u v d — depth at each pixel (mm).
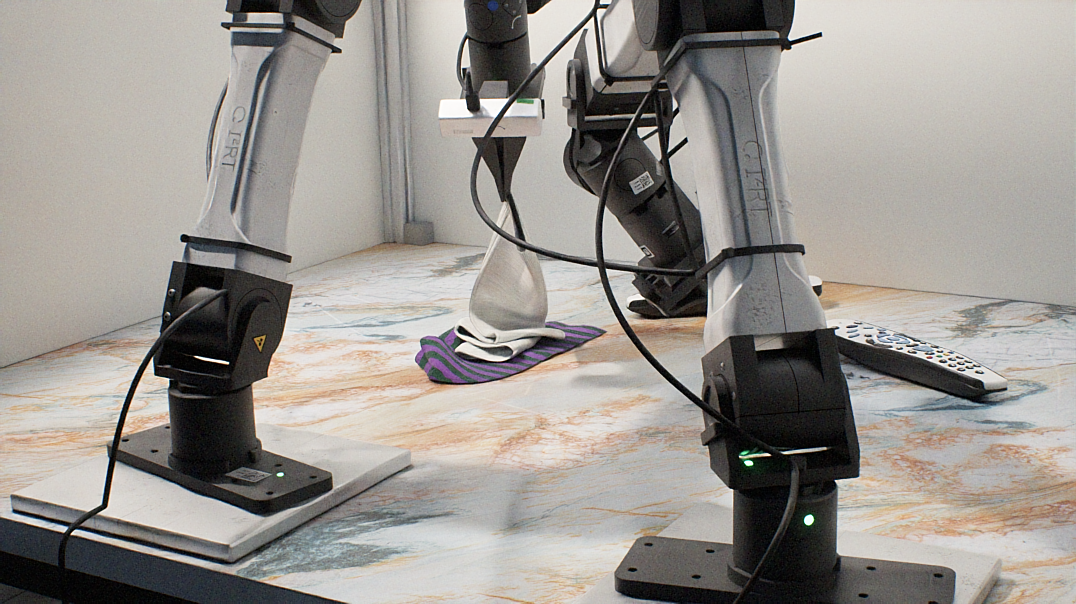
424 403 1357
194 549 1043
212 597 1027
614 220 1881
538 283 1481
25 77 1486
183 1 1661
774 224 932
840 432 917
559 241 1928
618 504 1116
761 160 942
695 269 975
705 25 955
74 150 1549
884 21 1660
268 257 1142
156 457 1168
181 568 1036
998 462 1181
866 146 1701
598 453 1222
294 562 1029
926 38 1641
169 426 1240
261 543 1053
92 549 1078
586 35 1204
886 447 1219
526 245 1040
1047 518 1072
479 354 1471
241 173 1136
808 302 923
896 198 1697
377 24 1957
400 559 1030
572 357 1486
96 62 1563
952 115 1645
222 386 1115
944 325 1566
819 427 911
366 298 1734
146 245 1650
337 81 1908
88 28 1549
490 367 1452
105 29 1569
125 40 1594
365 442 1220
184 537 1046
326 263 1914
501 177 1459
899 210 1698
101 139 1579
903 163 1684
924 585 917
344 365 1478
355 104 1944
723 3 966
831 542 915
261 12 1175
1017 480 1143
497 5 1380
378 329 1603
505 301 1526
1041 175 1613
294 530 1083
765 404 900
